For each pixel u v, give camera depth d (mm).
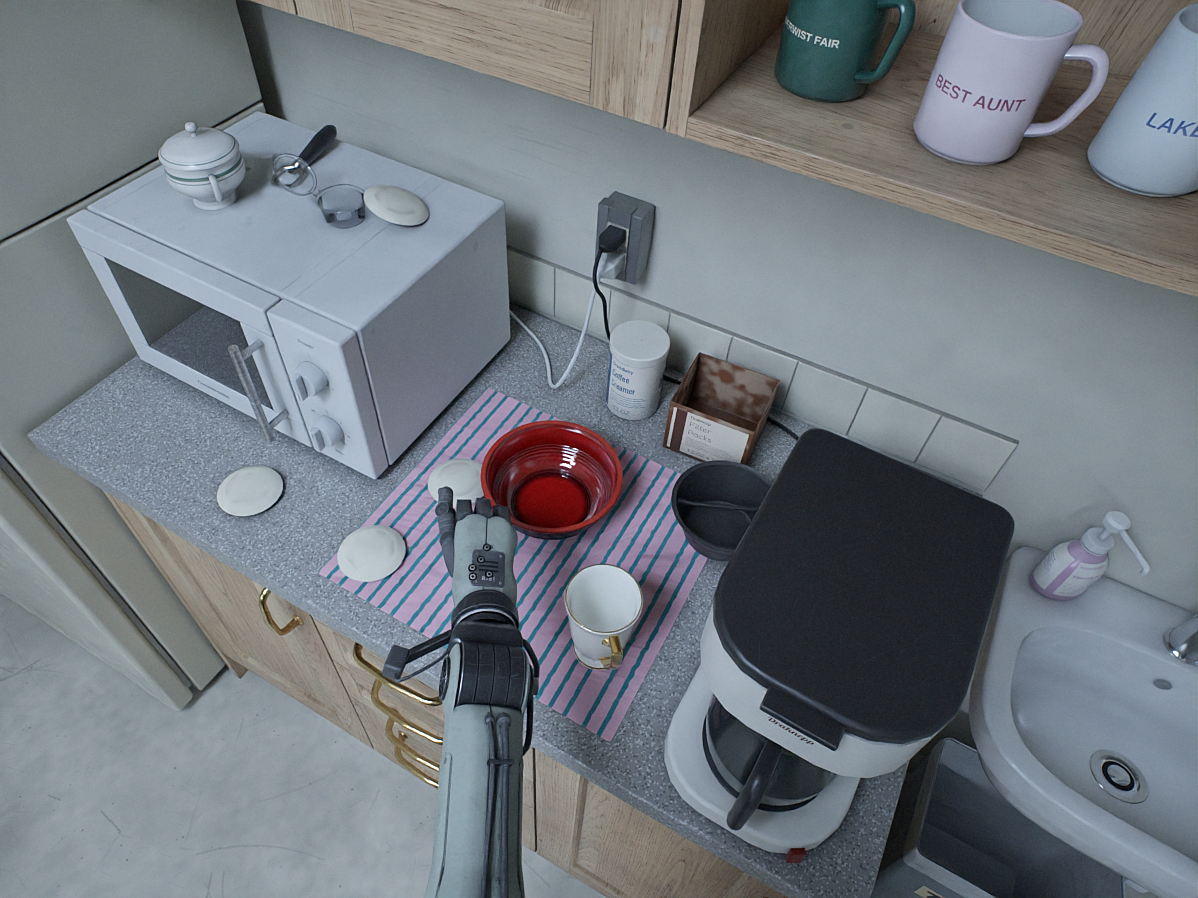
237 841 1609
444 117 1182
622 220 1081
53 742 1722
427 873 1587
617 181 1103
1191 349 873
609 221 1093
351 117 1279
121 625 1466
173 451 1116
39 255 1055
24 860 1584
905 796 1541
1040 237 560
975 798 1535
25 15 946
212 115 1205
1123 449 991
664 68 616
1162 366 900
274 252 989
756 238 1052
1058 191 585
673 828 850
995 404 1040
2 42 937
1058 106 675
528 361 1269
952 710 573
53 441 1118
